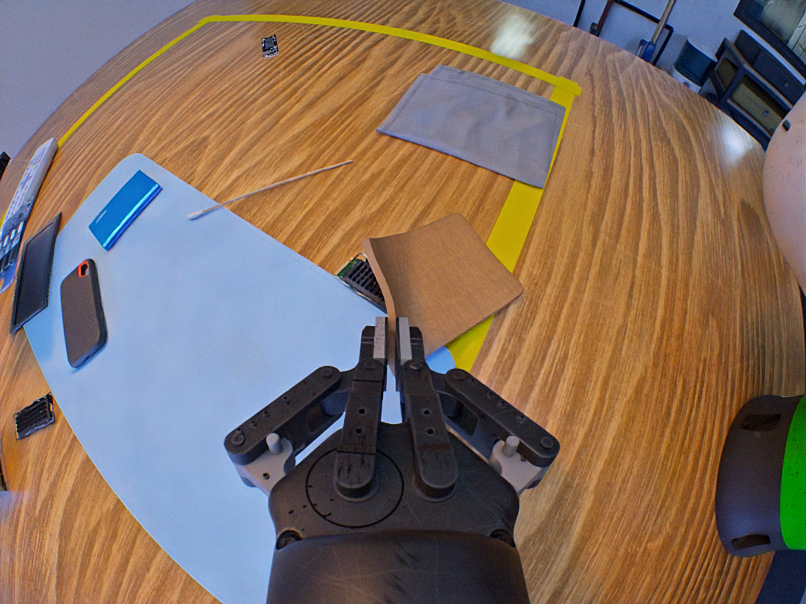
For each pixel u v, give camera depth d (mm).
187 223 253
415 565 59
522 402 209
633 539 169
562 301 237
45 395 184
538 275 244
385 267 203
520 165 281
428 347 208
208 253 242
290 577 61
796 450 114
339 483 94
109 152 303
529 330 228
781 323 234
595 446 197
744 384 210
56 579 122
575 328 229
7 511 134
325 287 233
